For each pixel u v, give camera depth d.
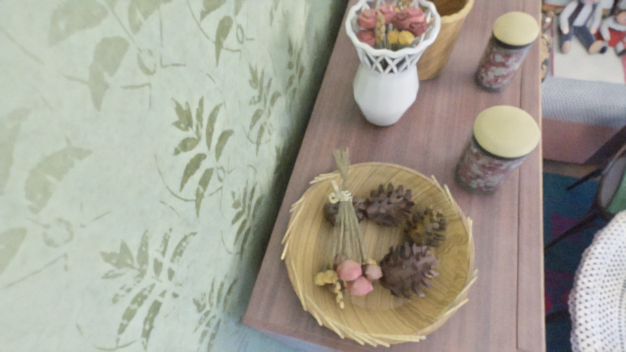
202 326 0.397
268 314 0.430
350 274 0.363
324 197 0.470
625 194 1.562
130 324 0.274
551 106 1.769
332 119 0.556
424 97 0.561
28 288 0.188
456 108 0.547
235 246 0.445
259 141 0.457
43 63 0.174
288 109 0.546
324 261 0.448
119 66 0.218
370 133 0.538
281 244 0.469
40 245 0.190
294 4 0.488
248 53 0.381
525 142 0.389
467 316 0.412
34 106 0.173
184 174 0.306
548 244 1.877
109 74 0.212
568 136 1.908
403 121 0.543
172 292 0.323
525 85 0.556
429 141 0.524
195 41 0.287
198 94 0.304
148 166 0.260
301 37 0.543
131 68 0.227
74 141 0.197
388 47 0.476
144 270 0.278
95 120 0.208
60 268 0.204
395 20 0.401
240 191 0.428
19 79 0.165
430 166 0.505
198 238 0.351
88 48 0.195
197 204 0.336
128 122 0.233
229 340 0.487
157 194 0.276
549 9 1.936
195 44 0.287
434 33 0.401
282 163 0.568
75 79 0.191
